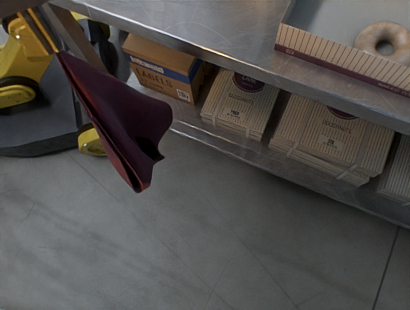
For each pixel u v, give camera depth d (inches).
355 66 20.69
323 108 42.31
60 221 56.05
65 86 55.07
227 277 52.59
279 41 21.63
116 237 54.96
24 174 58.48
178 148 58.47
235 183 56.41
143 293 52.52
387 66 19.54
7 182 58.24
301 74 22.03
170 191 56.55
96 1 24.26
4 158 59.42
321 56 21.20
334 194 45.80
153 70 44.54
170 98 50.61
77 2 24.39
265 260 53.00
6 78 47.72
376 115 21.55
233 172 56.92
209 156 57.84
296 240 53.58
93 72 18.43
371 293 51.08
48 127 53.30
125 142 22.01
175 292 52.35
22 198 57.38
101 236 55.11
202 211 55.44
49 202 56.98
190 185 56.67
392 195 43.25
